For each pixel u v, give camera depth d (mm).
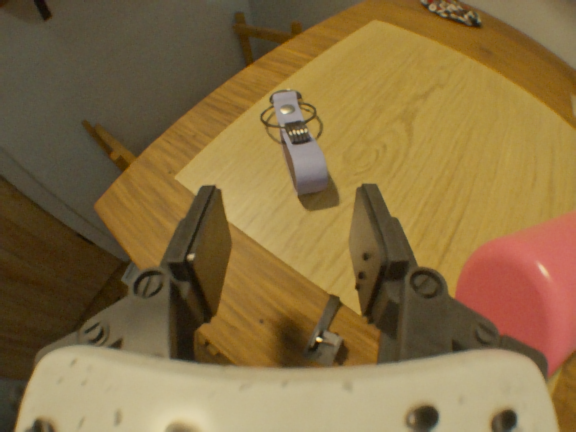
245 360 139
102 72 538
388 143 196
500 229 157
